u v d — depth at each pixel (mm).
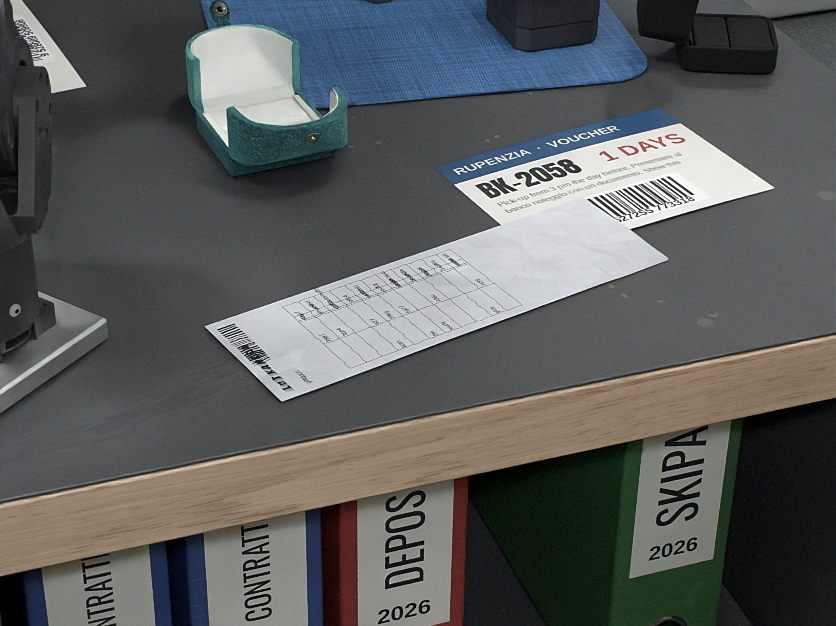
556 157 1006
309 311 876
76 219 947
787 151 1019
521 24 1105
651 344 860
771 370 869
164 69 1093
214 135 995
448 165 999
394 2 1172
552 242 932
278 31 1039
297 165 998
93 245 926
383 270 908
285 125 945
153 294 890
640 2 1111
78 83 1075
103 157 1002
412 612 1097
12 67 769
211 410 812
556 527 1224
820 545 1172
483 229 945
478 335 864
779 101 1070
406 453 819
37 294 831
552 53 1113
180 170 992
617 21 1153
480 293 892
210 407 814
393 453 816
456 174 991
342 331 863
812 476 1166
